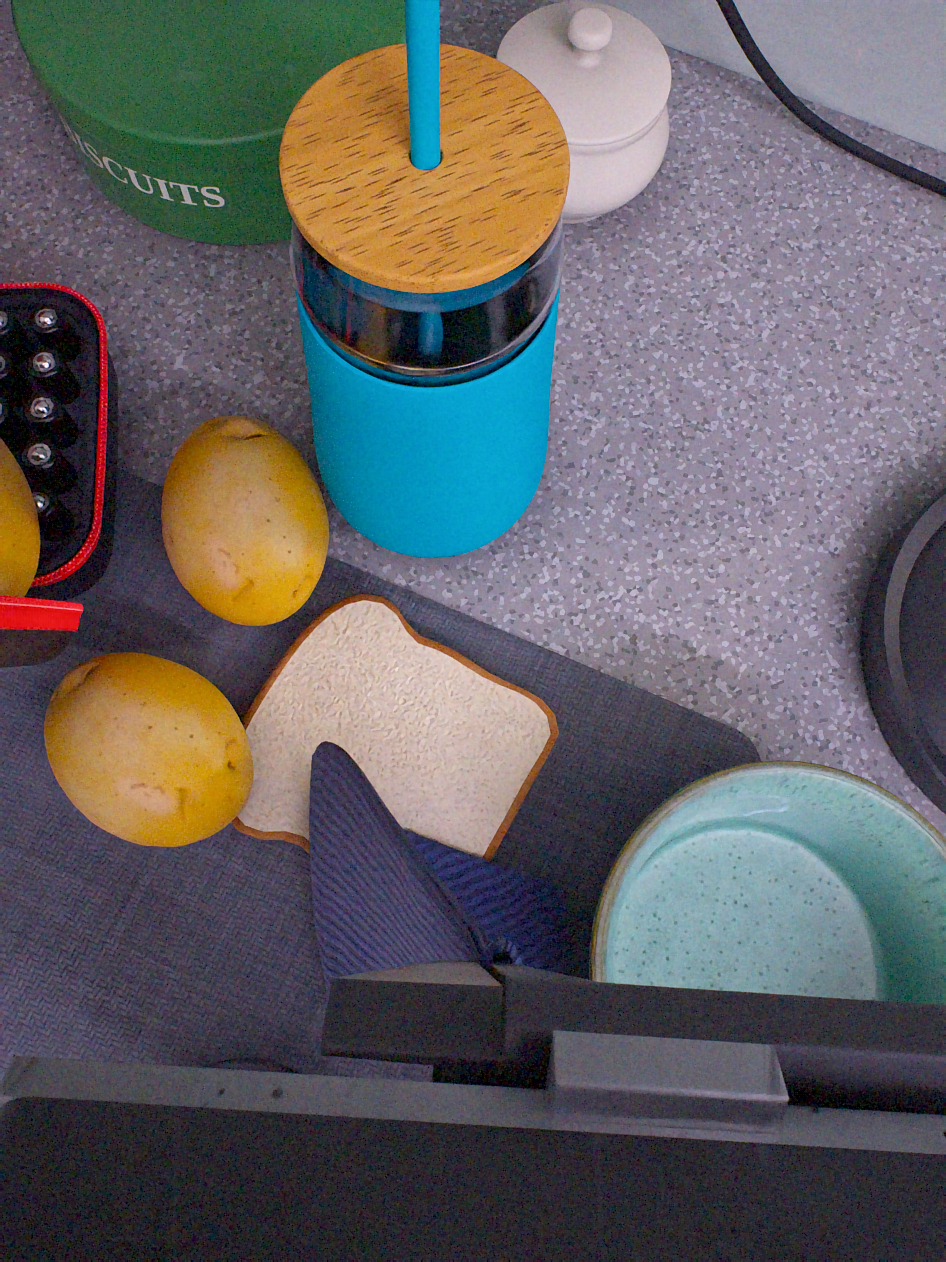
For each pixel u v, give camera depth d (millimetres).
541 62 464
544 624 465
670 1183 99
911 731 433
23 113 537
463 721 435
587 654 461
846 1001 115
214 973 415
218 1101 104
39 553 397
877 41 514
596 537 478
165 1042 406
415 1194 96
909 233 534
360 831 334
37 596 441
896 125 551
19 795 432
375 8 472
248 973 415
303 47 463
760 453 494
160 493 475
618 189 488
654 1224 95
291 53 462
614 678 457
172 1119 101
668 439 494
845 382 507
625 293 518
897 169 538
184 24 464
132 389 492
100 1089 104
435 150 286
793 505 486
